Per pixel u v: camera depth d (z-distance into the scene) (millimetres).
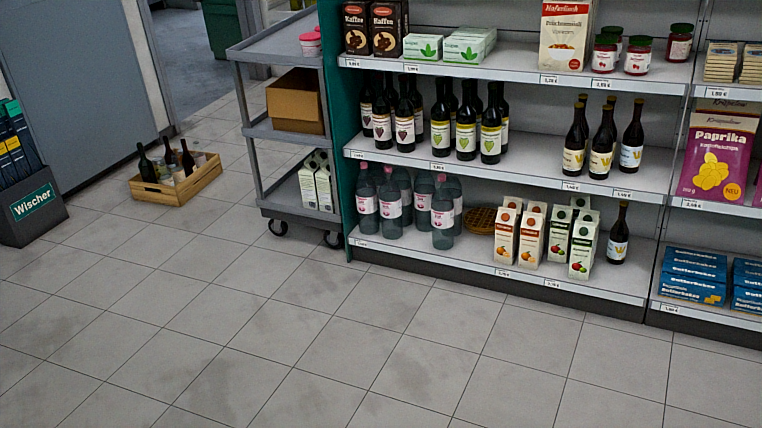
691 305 2229
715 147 2037
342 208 2666
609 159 2162
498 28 2406
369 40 2356
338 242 2883
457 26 2470
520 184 2701
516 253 2524
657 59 2127
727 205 2022
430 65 2247
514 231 2423
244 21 4684
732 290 2225
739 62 2047
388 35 2296
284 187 3026
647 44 1960
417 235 2711
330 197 2748
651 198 2114
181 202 3336
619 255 2418
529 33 2367
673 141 2342
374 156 2508
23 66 3104
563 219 2388
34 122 3203
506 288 2549
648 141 2383
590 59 2175
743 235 2413
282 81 2743
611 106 2085
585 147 2255
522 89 2486
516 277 2461
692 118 2106
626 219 2578
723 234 2443
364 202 2647
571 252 2337
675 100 2271
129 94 3710
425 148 2505
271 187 2987
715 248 2484
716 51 1921
